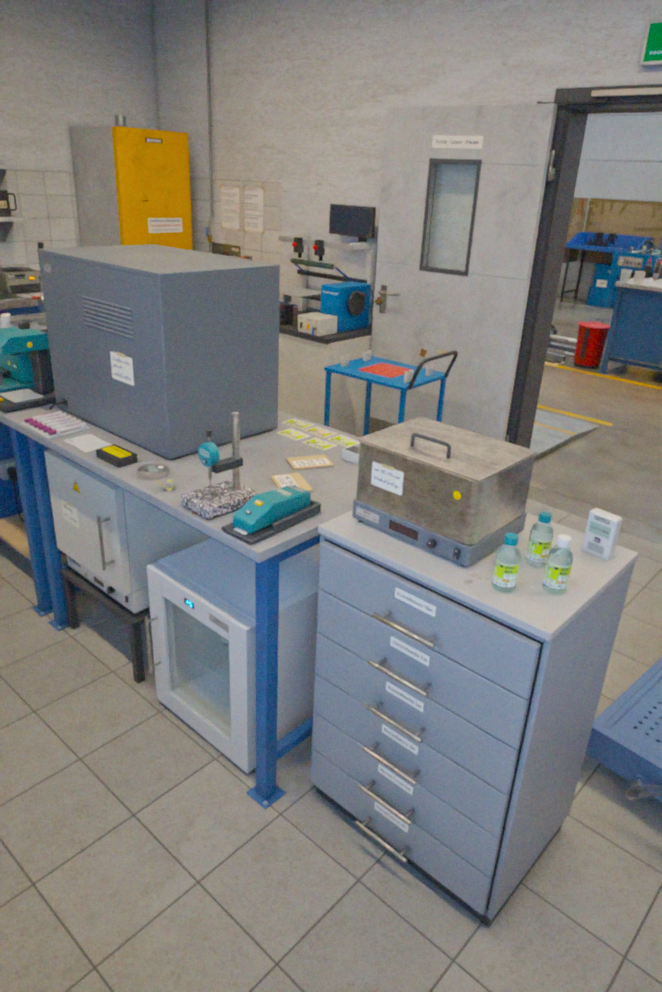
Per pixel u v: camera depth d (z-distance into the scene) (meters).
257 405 2.334
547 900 1.814
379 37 3.951
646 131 10.384
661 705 2.257
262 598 1.772
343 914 1.755
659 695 2.302
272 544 1.686
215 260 2.234
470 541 1.507
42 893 1.770
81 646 2.686
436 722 1.603
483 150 3.589
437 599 1.494
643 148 10.475
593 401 6.106
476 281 3.830
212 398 2.178
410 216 3.959
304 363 4.292
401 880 1.847
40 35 4.632
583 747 1.857
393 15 3.856
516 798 1.525
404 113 3.795
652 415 5.800
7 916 1.712
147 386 2.098
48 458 2.459
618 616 1.689
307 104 4.422
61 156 4.974
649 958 1.687
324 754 1.947
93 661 2.608
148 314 1.988
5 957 1.624
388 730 1.727
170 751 2.221
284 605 2.014
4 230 4.786
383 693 1.701
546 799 1.727
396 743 1.721
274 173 4.774
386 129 3.889
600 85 3.254
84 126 4.815
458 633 1.480
